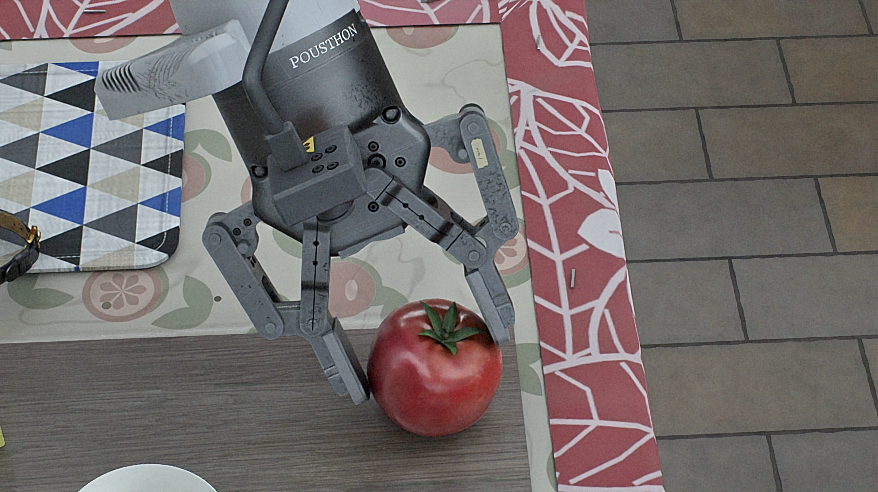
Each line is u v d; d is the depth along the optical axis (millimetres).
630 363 874
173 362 872
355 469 831
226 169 960
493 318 816
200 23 760
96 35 1028
